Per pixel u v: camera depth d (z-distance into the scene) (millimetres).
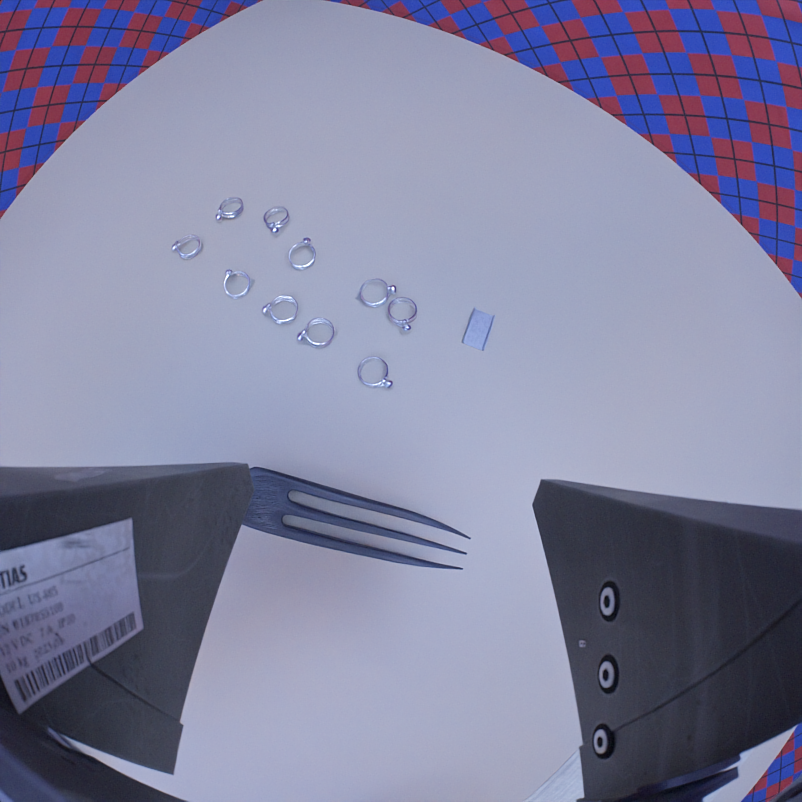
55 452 242
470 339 284
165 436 255
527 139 332
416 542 246
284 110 318
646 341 299
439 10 338
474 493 265
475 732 230
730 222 348
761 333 320
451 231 301
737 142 266
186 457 253
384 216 299
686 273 320
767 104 194
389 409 271
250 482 114
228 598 238
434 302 288
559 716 236
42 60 174
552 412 280
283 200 296
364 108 324
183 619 68
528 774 222
